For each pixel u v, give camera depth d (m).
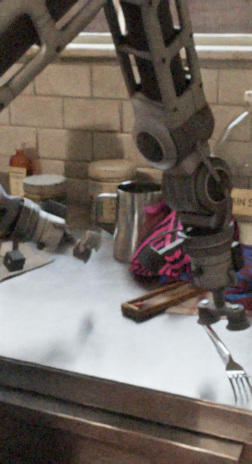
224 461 0.798
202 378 0.865
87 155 1.622
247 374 0.867
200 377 0.867
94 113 1.583
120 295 1.119
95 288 1.148
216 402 0.813
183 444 0.816
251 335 0.978
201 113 0.771
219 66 1.437
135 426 0.851
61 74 1.588
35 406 0.896
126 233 1.245
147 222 1.232
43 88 1.617
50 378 0.903
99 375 0.874
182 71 0.728
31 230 1.021
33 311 1.061
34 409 0.893
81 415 0.875
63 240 1.058
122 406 0.869
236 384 0.851
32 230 1.024
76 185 1.641
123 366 0.895
